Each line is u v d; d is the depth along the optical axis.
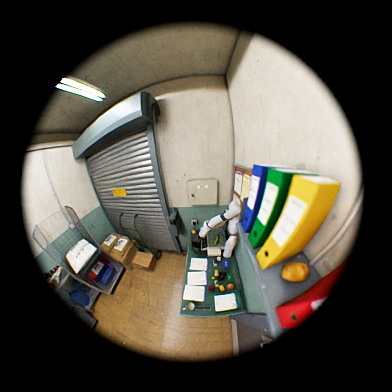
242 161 0.702
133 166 0.957
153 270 1.220
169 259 1.473
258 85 0.215
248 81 0.260
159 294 0.812
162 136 0.842
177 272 1.215
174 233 1.163
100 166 0.977
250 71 0.189
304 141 0.138
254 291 0.322
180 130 0.808
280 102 0.162
